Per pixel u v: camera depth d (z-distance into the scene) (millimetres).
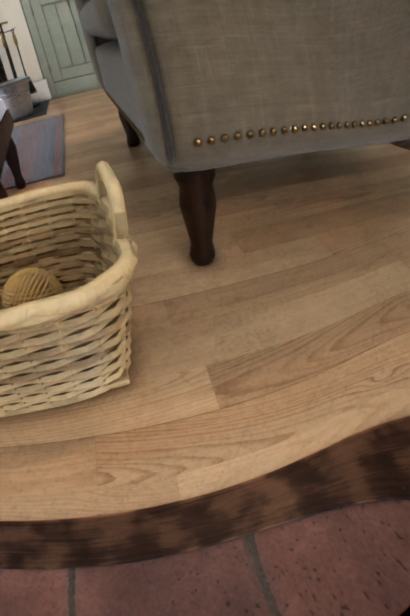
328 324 398
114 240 377
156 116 412
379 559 193
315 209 614
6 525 301
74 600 220
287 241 562
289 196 676
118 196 359
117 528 278
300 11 307
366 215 548
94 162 1090
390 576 187
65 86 2328
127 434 371
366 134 390
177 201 768
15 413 422
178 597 205
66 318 334
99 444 369
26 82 1939
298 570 197
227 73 366
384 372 302
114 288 323
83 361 376
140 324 506
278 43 335
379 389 289
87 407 415
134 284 580
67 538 278
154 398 401
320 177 709
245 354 412
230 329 452
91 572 242
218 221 666
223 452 318
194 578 213
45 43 2164
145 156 1035
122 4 344
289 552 207
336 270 469
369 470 231
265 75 361
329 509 220
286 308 448
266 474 274
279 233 586
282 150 426
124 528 276
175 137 419
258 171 799
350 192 627
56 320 329
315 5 301
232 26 332
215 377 400
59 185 529
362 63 332
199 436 344
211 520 255
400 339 324
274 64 351
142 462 338
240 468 295
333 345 369
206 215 515
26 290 489
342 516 214
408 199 542
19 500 329
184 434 351
